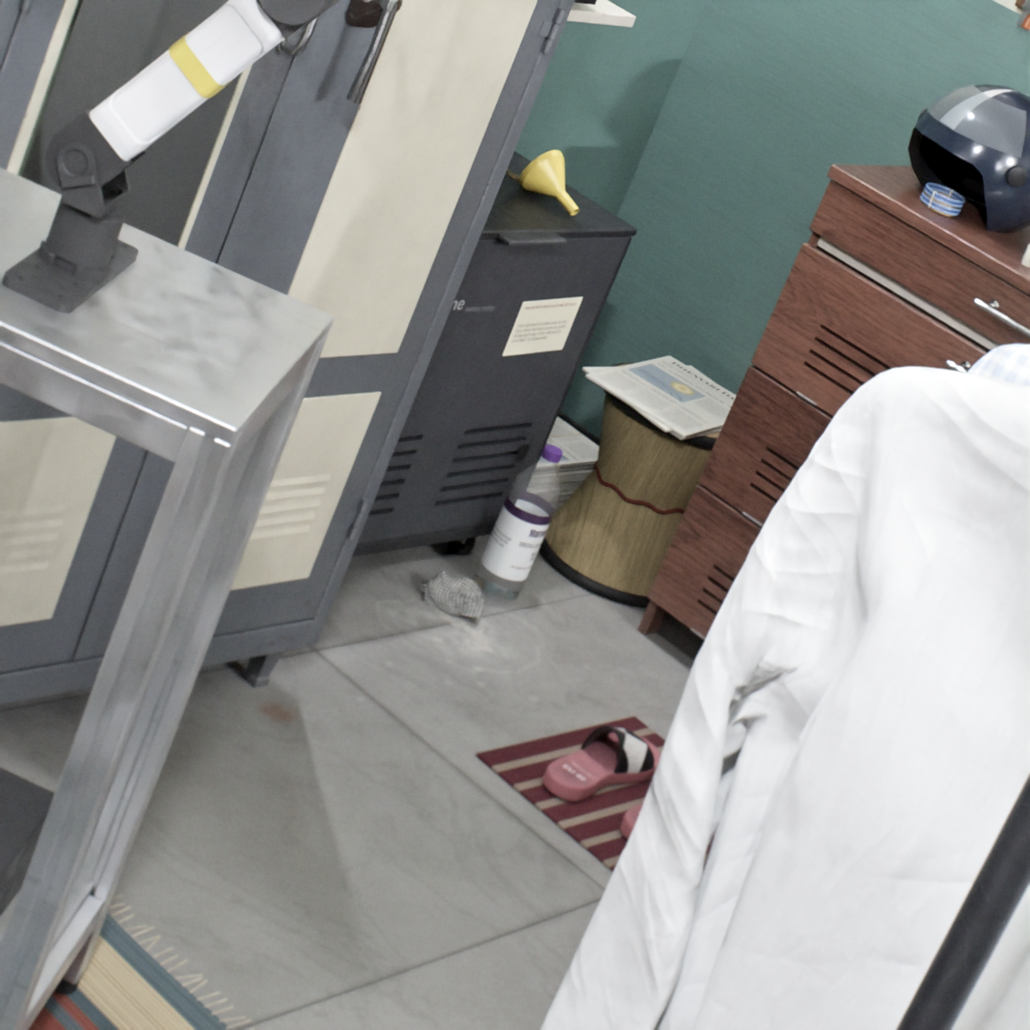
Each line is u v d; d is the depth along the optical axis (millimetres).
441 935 2955
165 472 2955
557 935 3053
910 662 1286
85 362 2088
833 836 1300
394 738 3375
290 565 3232
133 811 2499
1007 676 1283
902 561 1292
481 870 3134
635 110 4387
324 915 2900
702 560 3920
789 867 1313
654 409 4022
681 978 1370
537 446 3979
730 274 4340
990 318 3649
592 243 3840
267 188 2874
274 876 2938
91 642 2981
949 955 1158
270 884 2919
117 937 2692
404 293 3163
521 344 3812
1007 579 1282
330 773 3221
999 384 1282
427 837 3161
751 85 4340
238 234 2865
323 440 3168
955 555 1294
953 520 1295
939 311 3722
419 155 3062
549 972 2966
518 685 3668
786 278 4272
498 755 3429
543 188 3841
